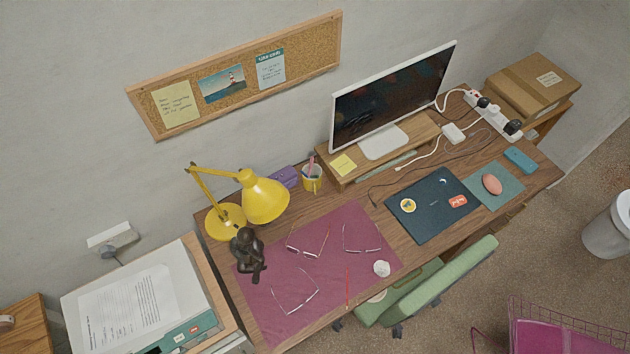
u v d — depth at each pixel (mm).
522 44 1913
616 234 1929
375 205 1459
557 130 2128
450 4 1359
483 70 1903
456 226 1426
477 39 1643
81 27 776
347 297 1278
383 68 1440
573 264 2115
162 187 1287
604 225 1991
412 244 1388
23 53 756
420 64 1231
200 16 894
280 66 1128
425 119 1570
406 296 1124
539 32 1912
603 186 2382
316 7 1053
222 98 1106
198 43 945
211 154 1292
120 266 1518
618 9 1611
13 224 1070
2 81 775
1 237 1083
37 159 954
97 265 1430
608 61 1736
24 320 1263
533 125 1865
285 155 1538
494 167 1563
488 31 1641
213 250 1373
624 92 1735
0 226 1051
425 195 1473
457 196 1471
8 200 1001
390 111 1362
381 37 1296
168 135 1099
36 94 830
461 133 1622
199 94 1050
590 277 2077
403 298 1125
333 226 1423
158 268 1299
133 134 1053
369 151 1468
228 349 1514
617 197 1922
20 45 743
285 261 1351
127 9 796
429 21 1370
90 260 1384
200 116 1114
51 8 723
